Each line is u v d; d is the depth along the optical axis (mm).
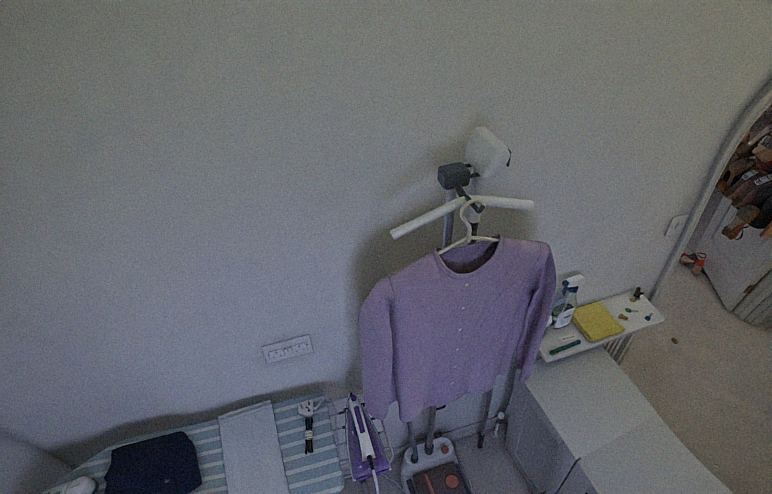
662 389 2229
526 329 1187
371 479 1984
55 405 1170
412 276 898
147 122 762
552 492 1610
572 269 1461
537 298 1122
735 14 971
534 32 863
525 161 1085
